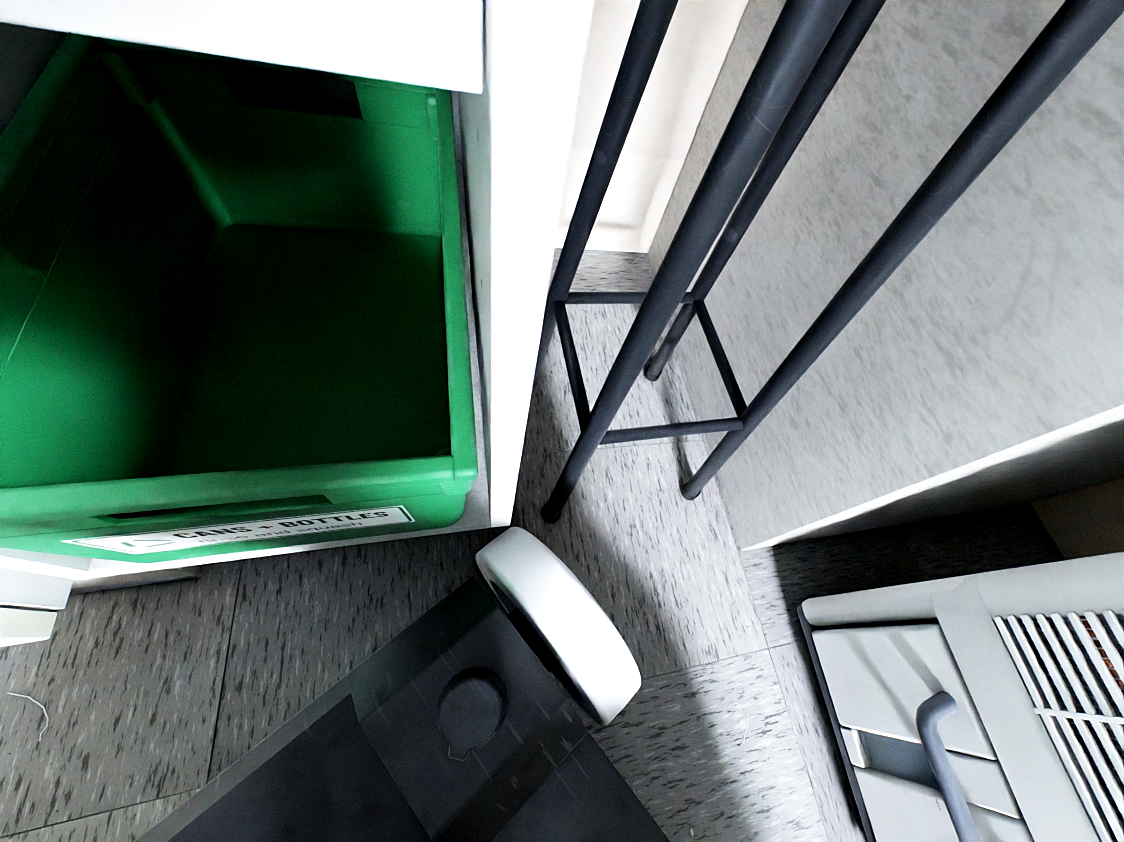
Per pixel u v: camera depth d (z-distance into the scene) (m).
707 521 0.616
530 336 0.155
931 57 0.324
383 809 0.266
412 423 0.401
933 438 0.342
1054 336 0.267
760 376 0.541
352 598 0.476
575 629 0.329
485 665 0.294
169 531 0.243
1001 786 0.330
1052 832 0.299
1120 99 0.234
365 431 0.388
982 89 0.294
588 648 0.329
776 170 0.361
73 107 0.298
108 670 0.405
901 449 0.368
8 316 0.246
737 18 0.532
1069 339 0.260
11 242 0.251
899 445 0.369
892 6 0.349
